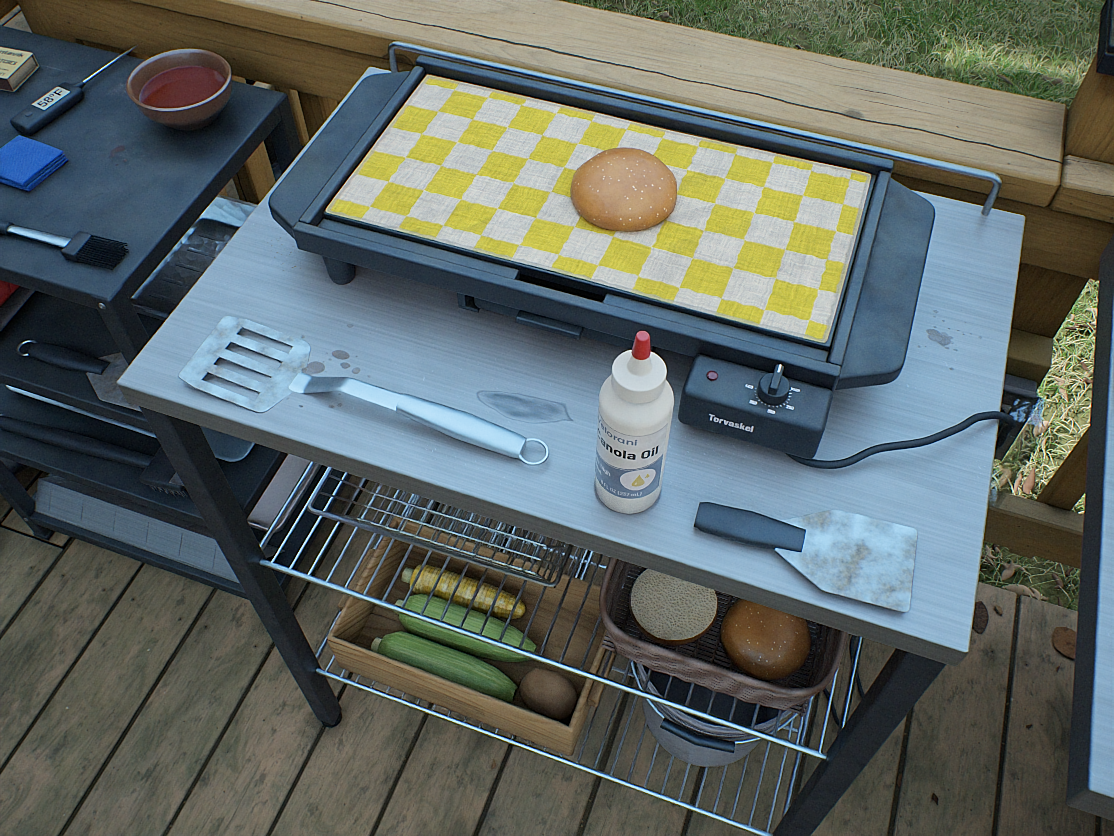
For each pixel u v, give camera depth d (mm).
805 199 921
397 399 843
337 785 1534
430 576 1465
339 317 924
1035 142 1045
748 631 1079
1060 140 1047
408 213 909
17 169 1145
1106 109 988
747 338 830
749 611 1093
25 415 1552
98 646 1666
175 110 1147
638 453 725
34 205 1131
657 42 1149
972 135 1051
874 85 1102
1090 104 993
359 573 1431
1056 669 1643
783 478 820
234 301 936
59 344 1323
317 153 964
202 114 1167
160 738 1577
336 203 917
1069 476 1409
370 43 1176
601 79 1108
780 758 1559
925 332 915
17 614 1704
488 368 889
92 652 1660
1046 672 1644
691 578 790
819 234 894
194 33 1282
